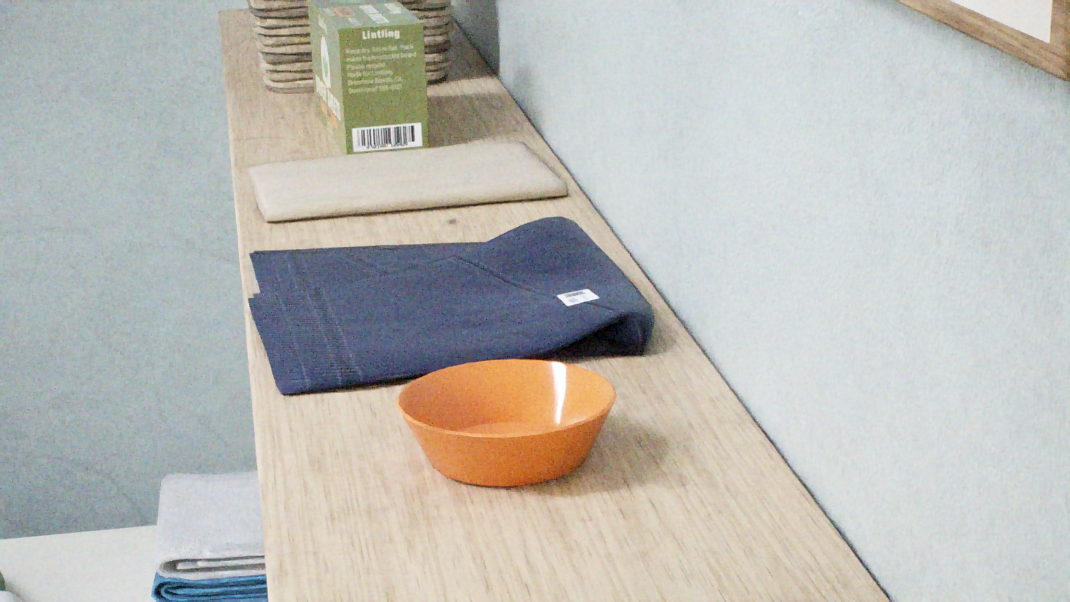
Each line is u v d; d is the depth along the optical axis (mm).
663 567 885
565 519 938
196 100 3238
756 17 994
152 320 3348
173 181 3276
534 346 1140
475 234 1405
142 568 2435
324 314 1209
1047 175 657
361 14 1659
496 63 1952
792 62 938
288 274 1311
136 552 2480
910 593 832
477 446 956
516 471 967
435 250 1357
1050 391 669
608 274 1254
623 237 1384
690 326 1199
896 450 834
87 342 3345
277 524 944
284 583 884
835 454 922
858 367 876
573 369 1037
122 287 3322
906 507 828
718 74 1080
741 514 936
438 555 905
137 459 3426
